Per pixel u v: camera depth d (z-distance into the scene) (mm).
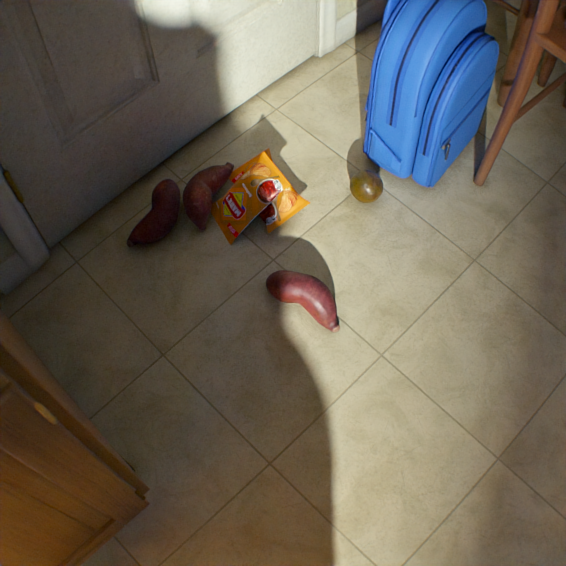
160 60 1284
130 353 1312
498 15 1774
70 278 1396
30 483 707
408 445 1211
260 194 1380
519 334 1308
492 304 1341
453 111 1277
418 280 1371
